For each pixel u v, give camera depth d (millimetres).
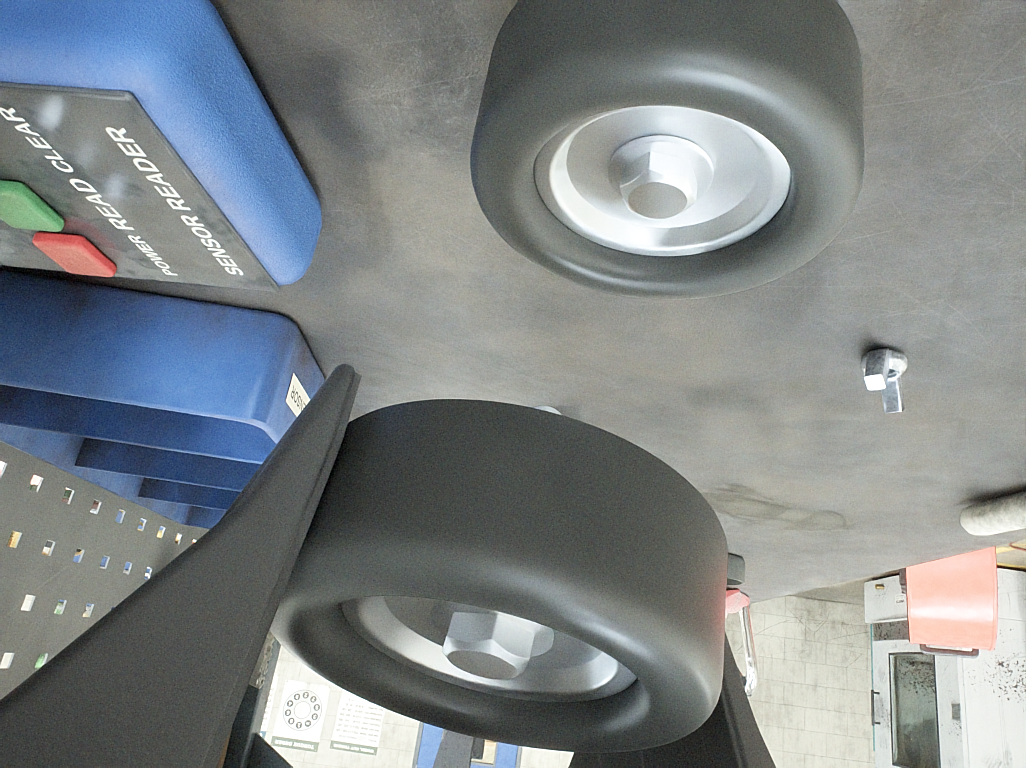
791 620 6895
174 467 409
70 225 166
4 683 469
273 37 145
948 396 264
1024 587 4410
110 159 139
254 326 264
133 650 53
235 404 253
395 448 79
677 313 232
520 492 73
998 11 120
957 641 2173
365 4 135
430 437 79
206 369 257
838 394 275
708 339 246
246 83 146
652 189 109
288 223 171
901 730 4993
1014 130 143
